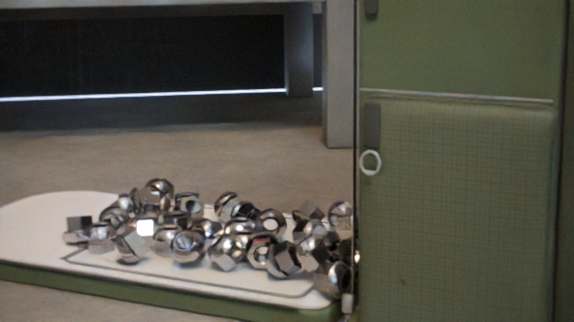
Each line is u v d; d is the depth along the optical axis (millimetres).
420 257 586
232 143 1189
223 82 1527
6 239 798
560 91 560
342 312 673
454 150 564
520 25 554
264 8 1510
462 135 561
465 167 564
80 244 771
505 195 557
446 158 567
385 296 601
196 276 708
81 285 723
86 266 734
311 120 1314
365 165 592
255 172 1056
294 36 1453
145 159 1118
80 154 1145
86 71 1499
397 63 588
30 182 1028
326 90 1144
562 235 572
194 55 1513
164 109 1400
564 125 559
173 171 1064
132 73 1508
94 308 698
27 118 1351
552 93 555
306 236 697
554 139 553
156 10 1492
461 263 576
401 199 584
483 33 563
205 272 715
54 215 860
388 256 594
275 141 1197
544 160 548
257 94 1505
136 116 1354
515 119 547
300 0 1115
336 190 984
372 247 598
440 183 572
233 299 669
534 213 555
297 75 1466
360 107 587
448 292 583
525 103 555
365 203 597
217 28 1508
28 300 714
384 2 584
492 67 565
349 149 1152
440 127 565
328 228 811
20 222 841
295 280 698
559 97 556
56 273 730
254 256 712
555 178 567
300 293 674
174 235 744
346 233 764
